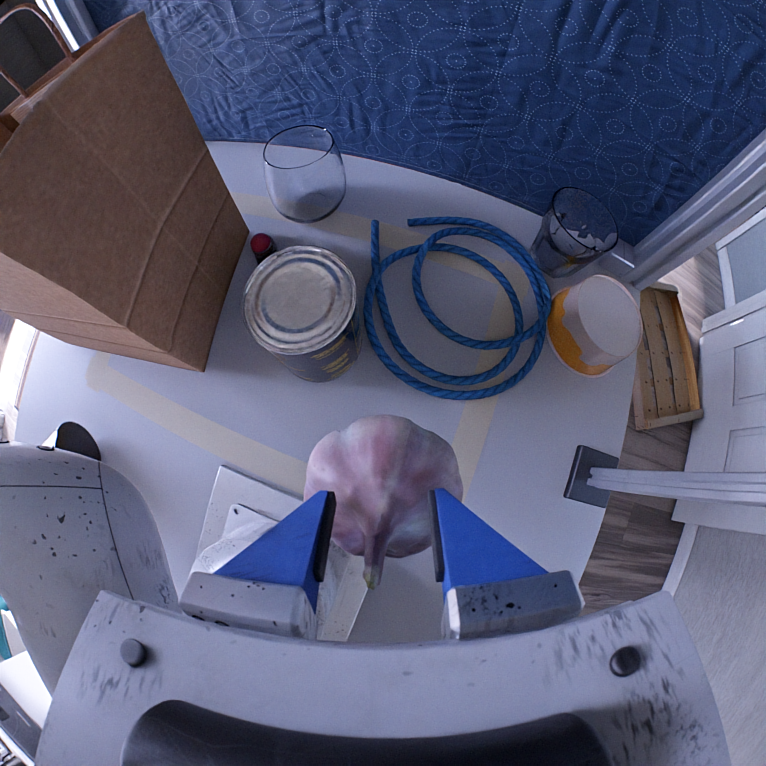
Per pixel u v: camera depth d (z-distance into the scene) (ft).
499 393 1.161
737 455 2.571
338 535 0.372
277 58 0.799
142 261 0.682
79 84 0.248
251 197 1.263
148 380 1.127
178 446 1.094
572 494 1.073
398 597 1.040
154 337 0.804
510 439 1.137
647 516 3.450
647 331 3.829
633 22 0.300
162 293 0.800
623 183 0.900
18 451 0.205
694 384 3.591
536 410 1.156
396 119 1.041
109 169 0.470
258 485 1.057
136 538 0.277
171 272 0.819
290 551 0.257
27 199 0.274
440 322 1.163
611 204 1.029
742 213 0.555
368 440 0.366
